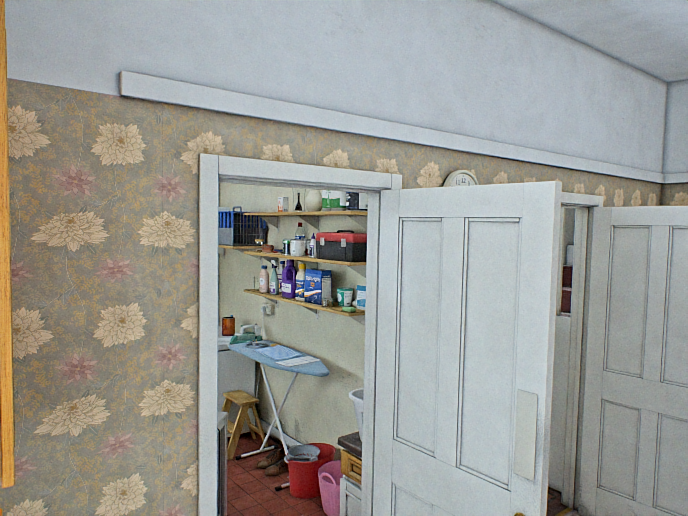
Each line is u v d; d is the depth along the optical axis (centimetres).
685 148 380.0
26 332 141.0
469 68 247.5
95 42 147.1
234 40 172.9
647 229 307.6
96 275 151.0
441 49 234.8
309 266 392.3
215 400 175.2
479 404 183.5
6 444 95.2
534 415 166.0
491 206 176.3
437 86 234.7
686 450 296.6
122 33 151.3
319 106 195.7
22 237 139.0
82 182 147.2
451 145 239.5
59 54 141.8
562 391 368.4
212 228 170.6
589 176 324.5
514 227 171.2
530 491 168.1
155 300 162.1
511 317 173.0
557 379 371.1
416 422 206.2
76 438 150.5
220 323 533.0
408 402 209.1
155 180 159.7
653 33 291.8
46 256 142.8
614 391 322.6
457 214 187.0
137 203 156.8
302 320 415.8
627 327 317.1
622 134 348.6
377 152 214.9
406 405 210.0
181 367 168.6
